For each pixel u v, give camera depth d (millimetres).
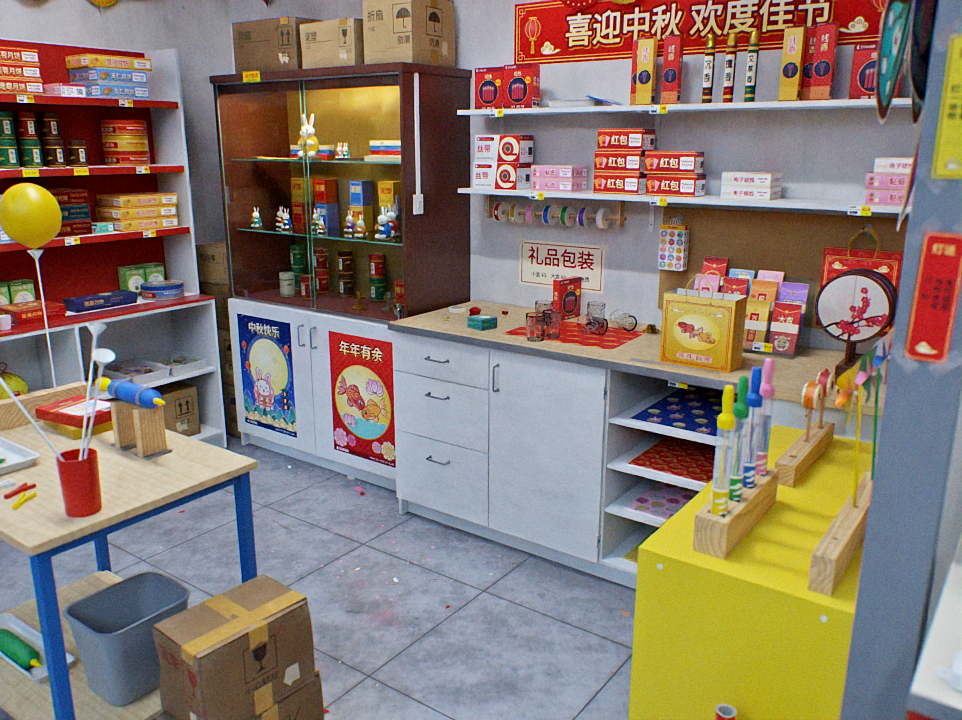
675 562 1639
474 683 2435
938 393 1273
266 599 1928
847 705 1468
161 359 4306
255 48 3790
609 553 3011
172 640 1770
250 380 4161
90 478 1710
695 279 3013
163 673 1844
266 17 4201
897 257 2629
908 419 1306
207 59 4298
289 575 3041
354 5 3842
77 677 2060
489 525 3229
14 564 3117
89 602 2021
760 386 1803
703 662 1650
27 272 3710
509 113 3236
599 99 2985
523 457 3055
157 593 2135
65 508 1722
